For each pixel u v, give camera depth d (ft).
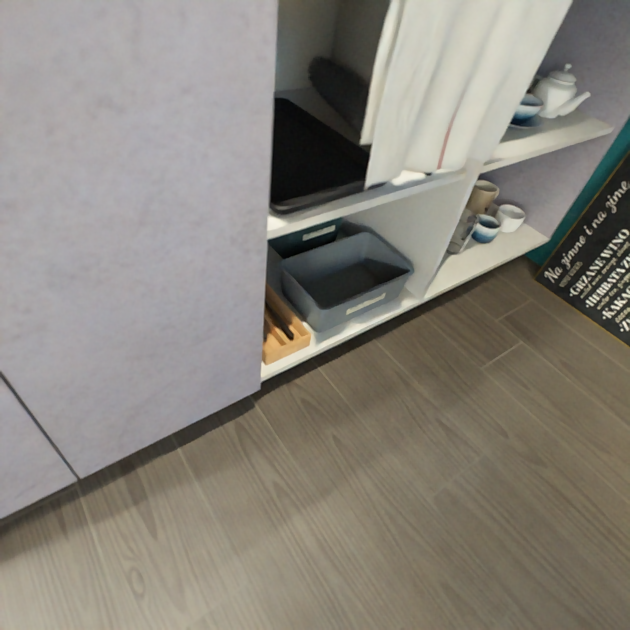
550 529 2.926
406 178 2.728
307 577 2.554
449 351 3.952
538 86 3.747
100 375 1.993
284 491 2.889
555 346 4.164
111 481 2.800
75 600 2.345
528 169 4.691
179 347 2.192
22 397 1.808
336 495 2.912
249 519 2.740
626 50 3.635
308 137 2.950
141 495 2.762
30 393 1.819
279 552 2.629
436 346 3.976
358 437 3.233
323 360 3.703
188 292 1.969
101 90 1.228
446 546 2.769
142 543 2.574
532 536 2.879
